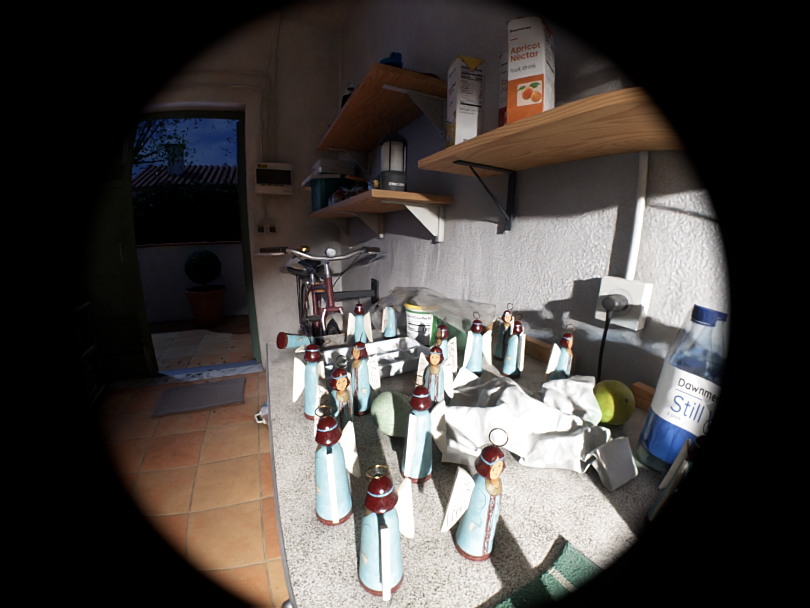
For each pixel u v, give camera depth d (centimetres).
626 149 43.7
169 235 408.8
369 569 19.4
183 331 329.8
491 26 69.6
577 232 58.2
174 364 245.3
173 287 359.5
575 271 59.6
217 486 125.5
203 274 330.2
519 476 32.5
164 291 355.7
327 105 213.3
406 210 128.8
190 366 243.9
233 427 169.5
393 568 19.6
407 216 128.3
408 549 24.0
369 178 168.2
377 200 93.0
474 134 63.0
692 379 26.9
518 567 21.9
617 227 50.4
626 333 50.5
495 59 71.3
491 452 21.3
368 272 185.4
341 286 254.8
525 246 71.5
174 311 366.7
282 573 90.0
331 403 34.0
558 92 56.8
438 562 22.8
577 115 33.9
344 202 111.2
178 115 184.5
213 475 131.7
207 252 339.1
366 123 117.3
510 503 28.8
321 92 208.7
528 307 72.4
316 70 202.5
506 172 70.7
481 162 63.7
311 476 32.0
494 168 67.2
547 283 66.5
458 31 82.5
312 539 24.4
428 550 23.9
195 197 406.5
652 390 44.2
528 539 24.5
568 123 37.0
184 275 362.4
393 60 103.3
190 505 112.6
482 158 60.2
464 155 58.7
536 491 30.2
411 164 120.4
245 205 222.5
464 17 78.5
